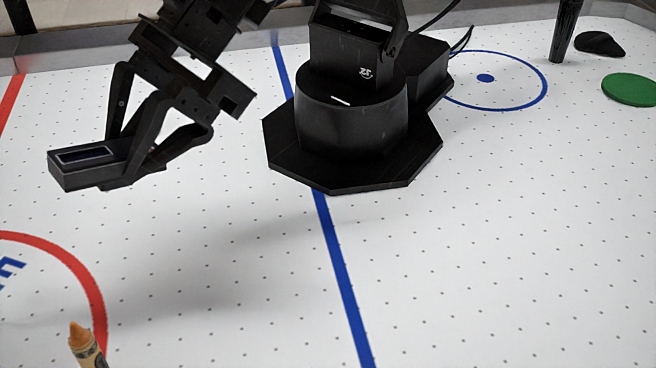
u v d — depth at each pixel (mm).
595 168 624
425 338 459
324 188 589
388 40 554
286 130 666
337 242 541
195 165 632
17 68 789
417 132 661
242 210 576
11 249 536
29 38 815
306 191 597
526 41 858
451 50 826
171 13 406
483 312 478
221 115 708
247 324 470
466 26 895
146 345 455
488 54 826
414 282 503
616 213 568
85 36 817
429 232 550
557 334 460
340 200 586
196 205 582
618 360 441
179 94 396
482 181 608
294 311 480
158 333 464
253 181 610
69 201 588
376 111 581
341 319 474
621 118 698
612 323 467
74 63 800
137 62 447
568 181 607
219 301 488
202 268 517
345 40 573
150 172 430
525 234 547
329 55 597
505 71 788
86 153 431
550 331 462
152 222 563
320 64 613
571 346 451
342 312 479
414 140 650
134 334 463
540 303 484
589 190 595
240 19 411
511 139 666
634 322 468
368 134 596
